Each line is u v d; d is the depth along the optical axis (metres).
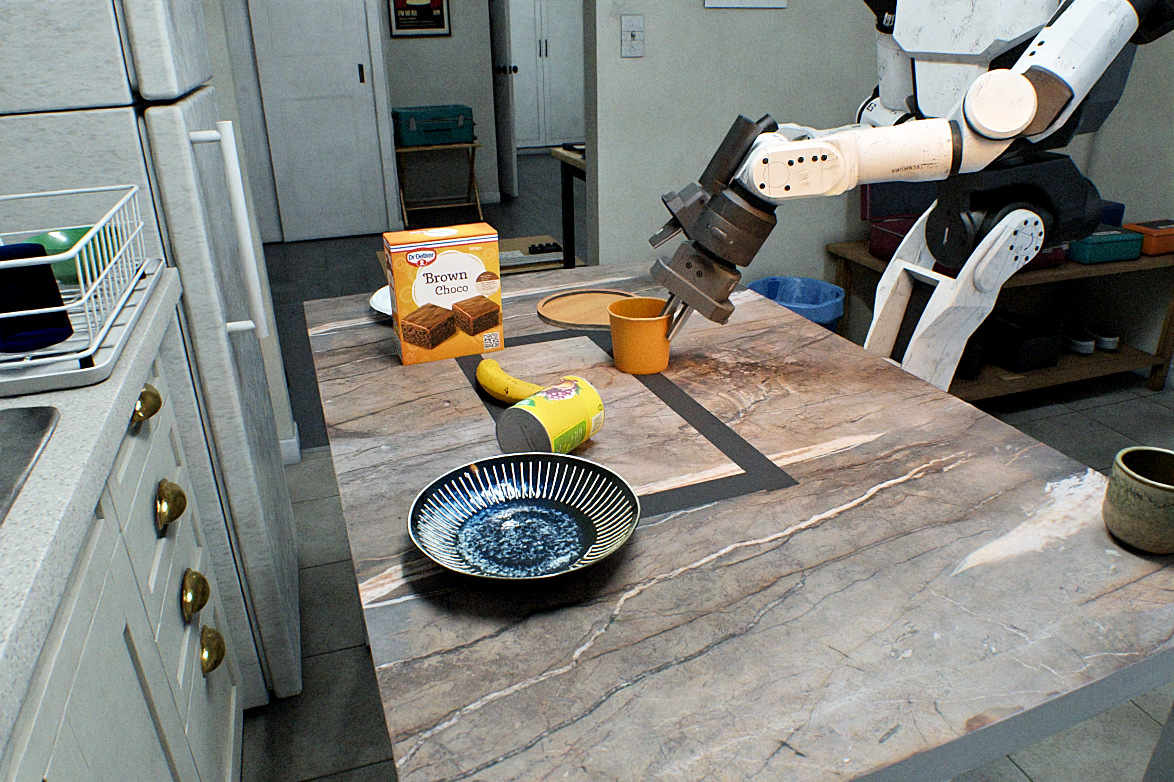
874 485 0.845
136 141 1.120
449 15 5.568
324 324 1.336
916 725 0.551
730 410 1.015
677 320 1.082
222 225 1.436
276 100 4.792
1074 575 0.698
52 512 0.571
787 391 1.065
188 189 1.166
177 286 1.163
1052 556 0.724
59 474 0.622
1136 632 0.629
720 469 0.881
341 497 0.839
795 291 2.782
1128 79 2.893
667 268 1.059
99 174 1.119
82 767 0.651
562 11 8.086
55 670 0.632
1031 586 0.686
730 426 0.975
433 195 6.023
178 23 1.203
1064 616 0.649
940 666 0.603
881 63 1.402
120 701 0.802
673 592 0.691
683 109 2.489
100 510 0.825
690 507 0.813
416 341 1.158
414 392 1.079
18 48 1.031
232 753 1.275
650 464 0.893
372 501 0.831
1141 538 0.709
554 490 0.818
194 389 1.289
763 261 2.791
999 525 0.772
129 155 1.123
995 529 0.766
